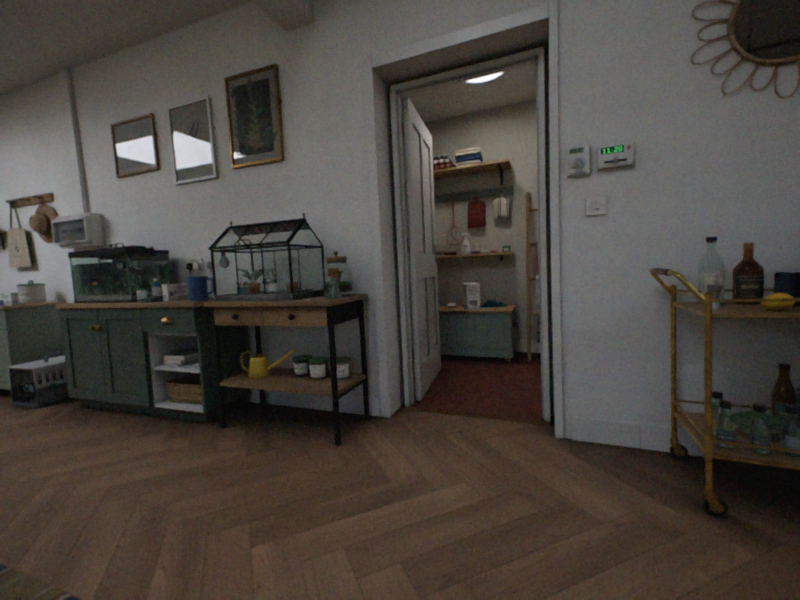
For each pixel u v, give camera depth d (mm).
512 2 1886
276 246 2061
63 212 3380
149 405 2507
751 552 1194
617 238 1799
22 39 2784
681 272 1718
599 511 1394
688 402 1698
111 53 2968
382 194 2290
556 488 1540
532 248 3720
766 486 1515
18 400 3016
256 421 2378
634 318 1801
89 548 1348
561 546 1235
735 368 1677
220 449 2027
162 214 2931
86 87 3121
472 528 1331
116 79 2984
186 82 2723
